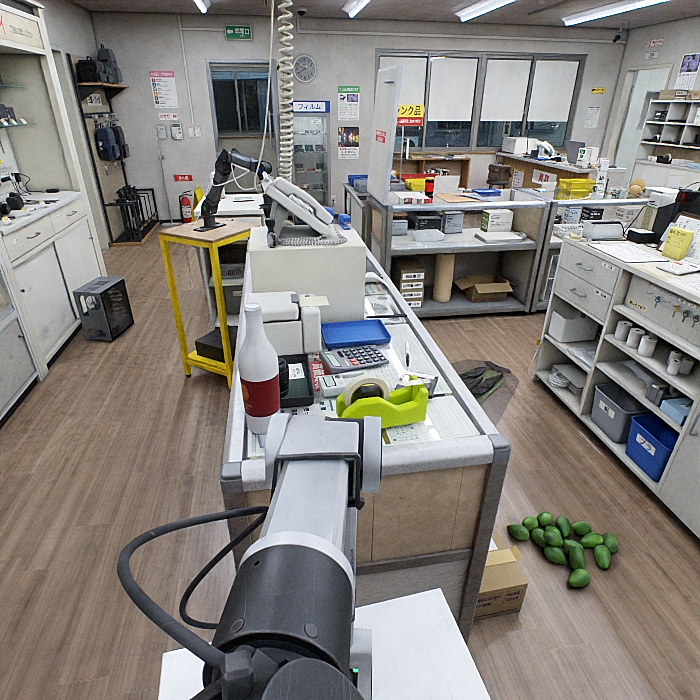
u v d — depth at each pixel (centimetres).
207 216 252.2
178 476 215.2
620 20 578.7
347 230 153.3
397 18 583.7
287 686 14.0
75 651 145.8
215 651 15.1
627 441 216.9
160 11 542.6
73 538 184.0
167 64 574.6
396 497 99.0
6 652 145.2
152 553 178.3
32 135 347.8
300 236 143.8
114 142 542.1
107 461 223.9
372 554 106.4
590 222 246.4
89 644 147.8
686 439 180.9
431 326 361.5
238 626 17.6
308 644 17.1
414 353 133.0
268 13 555.0
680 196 220.5
